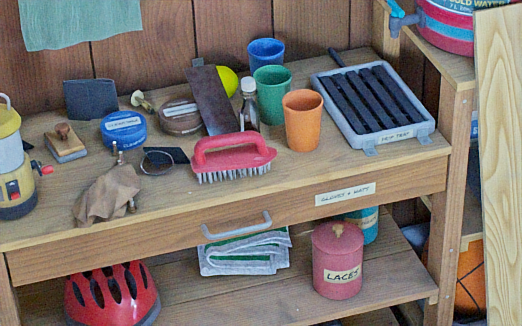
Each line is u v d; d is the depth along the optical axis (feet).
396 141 6.774
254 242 7.786
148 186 6.622
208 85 7.091
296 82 7.427
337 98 7.083
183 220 6.538
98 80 7.134
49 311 7.546
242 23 7.391
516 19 6.317
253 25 7.420
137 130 6.911
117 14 6.808
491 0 6.349
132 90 7.487
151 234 6.540
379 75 7.264
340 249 7.159
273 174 6.610
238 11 7.330
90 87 7.116
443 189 6.896
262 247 7.774
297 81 7.436
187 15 7.258
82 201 6.321
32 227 6.398
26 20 6.682
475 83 6.448
